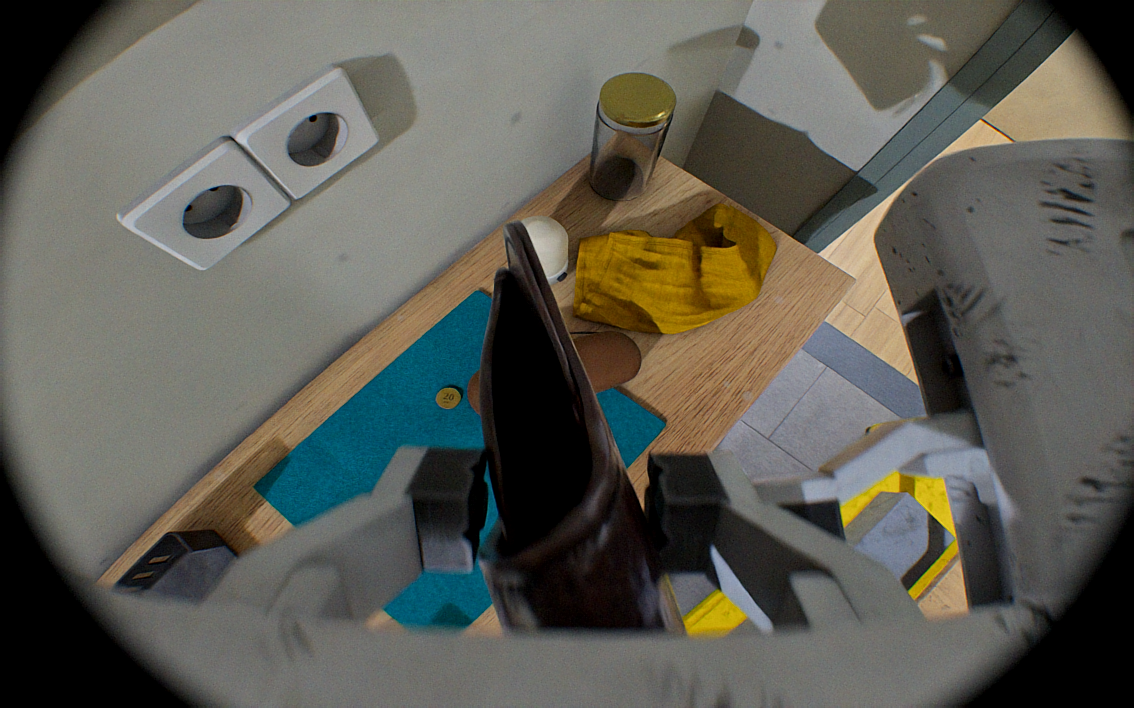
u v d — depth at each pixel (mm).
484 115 398
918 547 943
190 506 430
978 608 98
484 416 94
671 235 547
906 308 119
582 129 551
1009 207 96
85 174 193
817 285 533
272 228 313
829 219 870
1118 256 87
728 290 514
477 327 498
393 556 73
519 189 545
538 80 416
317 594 53
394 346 492
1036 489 80
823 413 1284
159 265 263
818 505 97
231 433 453
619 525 70
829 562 60
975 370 91
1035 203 95
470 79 351
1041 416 83
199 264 275
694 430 475
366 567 68
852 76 633
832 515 96
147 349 298
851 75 633
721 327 512
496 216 552
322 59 249
